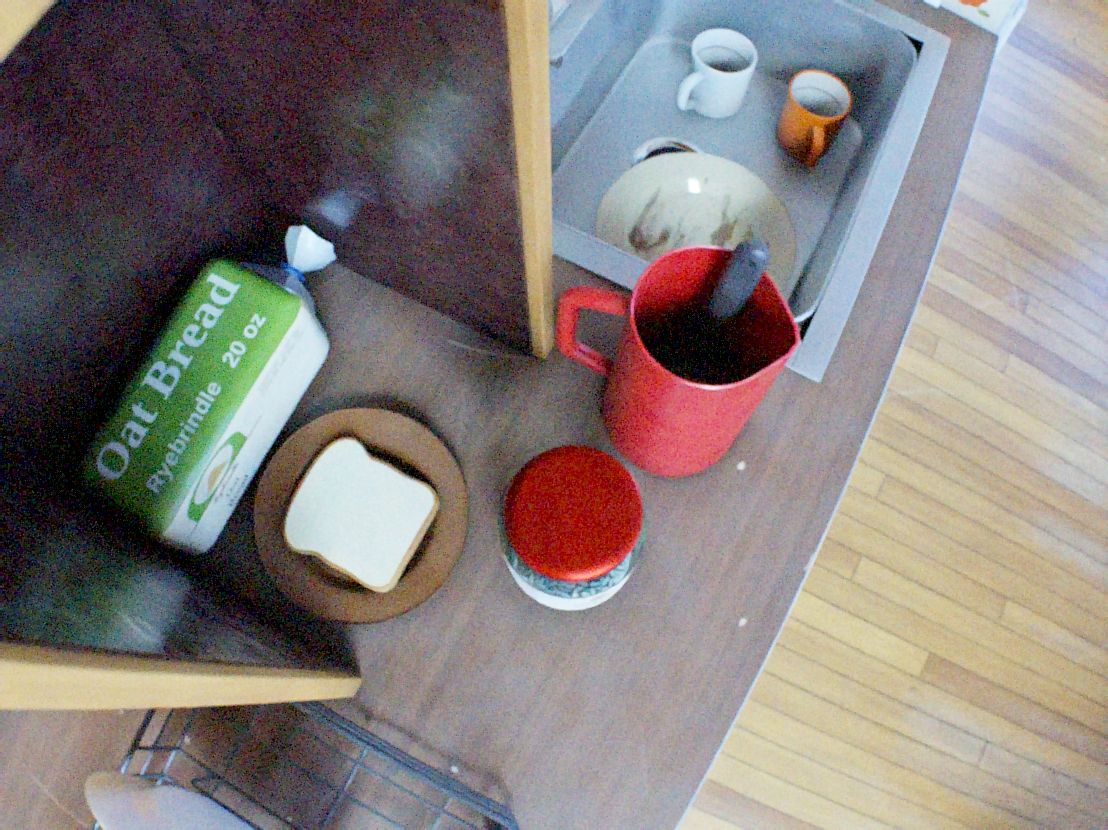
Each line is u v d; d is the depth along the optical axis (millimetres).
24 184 460
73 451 643
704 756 671
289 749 668
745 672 691
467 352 774
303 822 649
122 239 588
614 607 708
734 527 728
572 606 650
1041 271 1824
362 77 460
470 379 766
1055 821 1449
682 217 1010
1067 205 1884
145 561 560
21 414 558
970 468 1680
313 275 797
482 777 665
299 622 701
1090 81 2023
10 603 252
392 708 681
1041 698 1532
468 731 676
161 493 617
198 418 634
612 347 776
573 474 557
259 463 724
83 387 622
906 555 1627
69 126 473
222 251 730
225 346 652
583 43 912
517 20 358
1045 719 1518
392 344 776
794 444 750
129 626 344
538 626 703
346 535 697
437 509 713
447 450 728
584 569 539
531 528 546
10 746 655
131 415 635
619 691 687
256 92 538
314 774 641
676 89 1075
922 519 1649
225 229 717
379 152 540
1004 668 1554
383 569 689
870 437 1699
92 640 283
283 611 704
